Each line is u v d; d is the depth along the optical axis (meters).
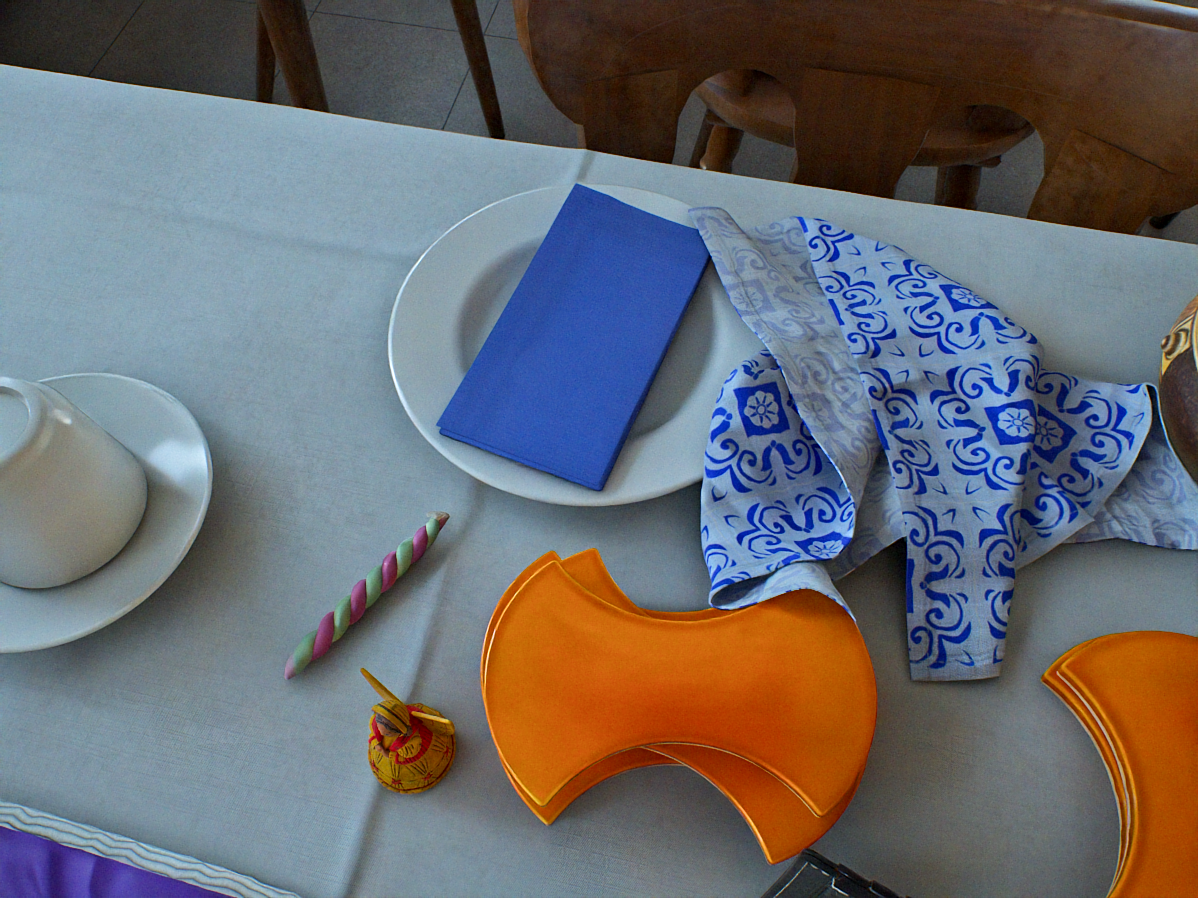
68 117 0.626
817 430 0.458
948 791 0.405
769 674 0.390
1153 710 0.401
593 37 0.633
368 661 0.436
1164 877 0.369
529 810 0.403
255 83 1.793
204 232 0.572
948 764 0.410
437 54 1.829
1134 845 0.376
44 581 0.439
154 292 0.549
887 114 0.670
